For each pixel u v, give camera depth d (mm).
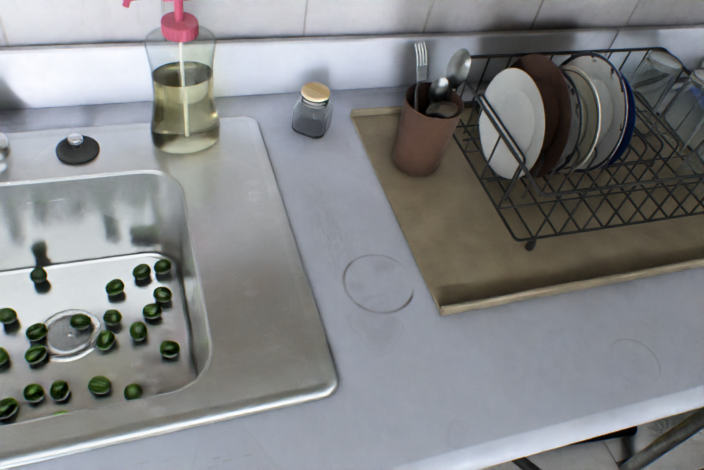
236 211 837
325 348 718
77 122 907
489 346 762
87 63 879
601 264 876
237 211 837
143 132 909
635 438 1348
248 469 620
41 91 892
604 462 1300
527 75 838
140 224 929
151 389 833
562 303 824
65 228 891
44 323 870
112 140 888
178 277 956
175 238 933
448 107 821
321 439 652
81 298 907
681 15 1185
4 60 840
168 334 890
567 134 817
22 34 839
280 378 686
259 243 807
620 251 899
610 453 1318
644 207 971
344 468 636
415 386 710
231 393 666
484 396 715
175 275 958
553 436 700
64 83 893
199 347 801
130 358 857
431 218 883
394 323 762
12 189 816
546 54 1007
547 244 885
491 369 741
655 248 914
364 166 941
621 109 846
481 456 672
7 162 831
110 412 633
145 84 934
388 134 992
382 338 745
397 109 1025
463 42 1053
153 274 953
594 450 1314
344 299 774
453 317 782
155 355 866
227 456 626
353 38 987
